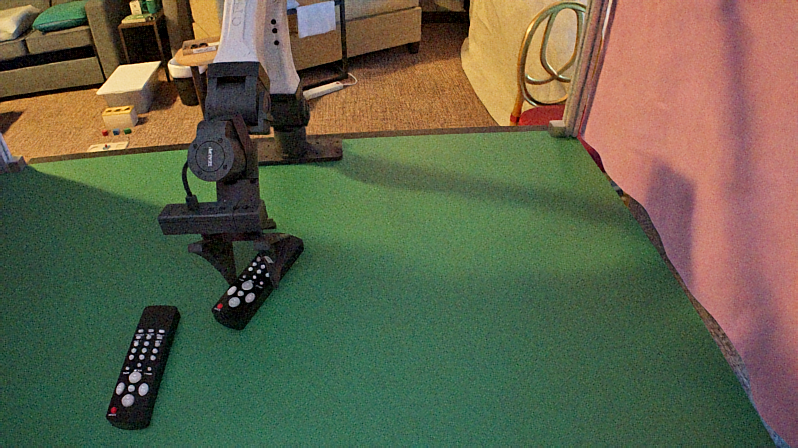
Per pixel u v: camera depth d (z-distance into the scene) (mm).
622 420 537
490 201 854
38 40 2852
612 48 870
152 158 955
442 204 846
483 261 741
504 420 542
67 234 775
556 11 1623
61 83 3057
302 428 533
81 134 2667
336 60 3168
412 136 1019
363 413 549
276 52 770
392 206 840
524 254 753
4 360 574
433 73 3257
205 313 656
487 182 897
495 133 1033
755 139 542
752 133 548
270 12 722
